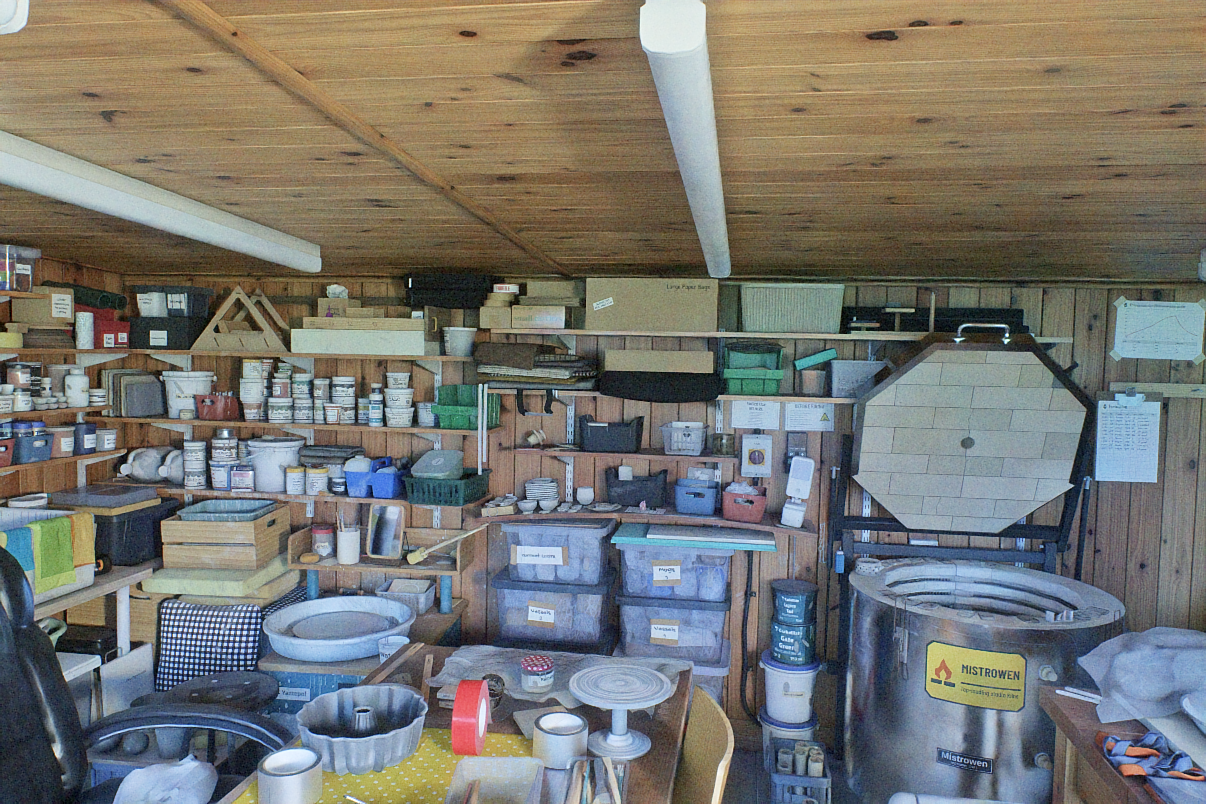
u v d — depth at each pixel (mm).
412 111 1485
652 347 3440
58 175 1799
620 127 1541
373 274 3557
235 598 3336
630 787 1670
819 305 3046
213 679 2674
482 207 2240
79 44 1232
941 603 3100
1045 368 2800
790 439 3333
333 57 1254
